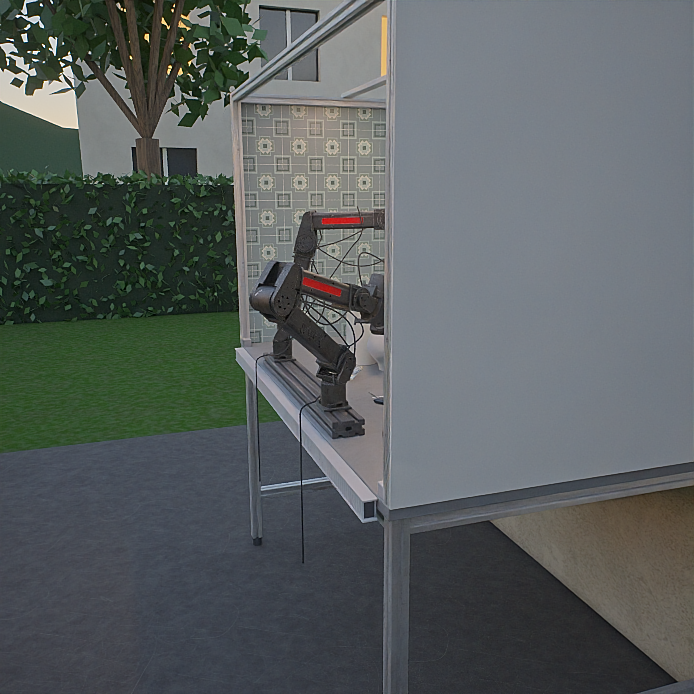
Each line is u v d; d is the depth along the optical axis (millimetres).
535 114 1128
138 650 2082
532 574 2477
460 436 1214
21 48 9061
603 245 1227
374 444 1512
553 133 1147
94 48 9137
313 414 1682
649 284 1279
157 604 2310
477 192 1124
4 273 7240
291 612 2258
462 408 1203
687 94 1217
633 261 1256
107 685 1939
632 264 1257
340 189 2536
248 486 3225
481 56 1076
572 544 2327
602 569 2191
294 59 1619
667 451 1382
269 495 2653
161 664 2019
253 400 2559
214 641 2118
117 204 7455
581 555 2286
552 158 1156
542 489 1307
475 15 1059
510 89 1104
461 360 1182
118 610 2280
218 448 3710
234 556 2606
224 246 7924
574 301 1232
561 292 1219
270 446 3733
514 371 1222
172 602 2320
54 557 2616
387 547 1259
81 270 7477
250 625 2193
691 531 1834
